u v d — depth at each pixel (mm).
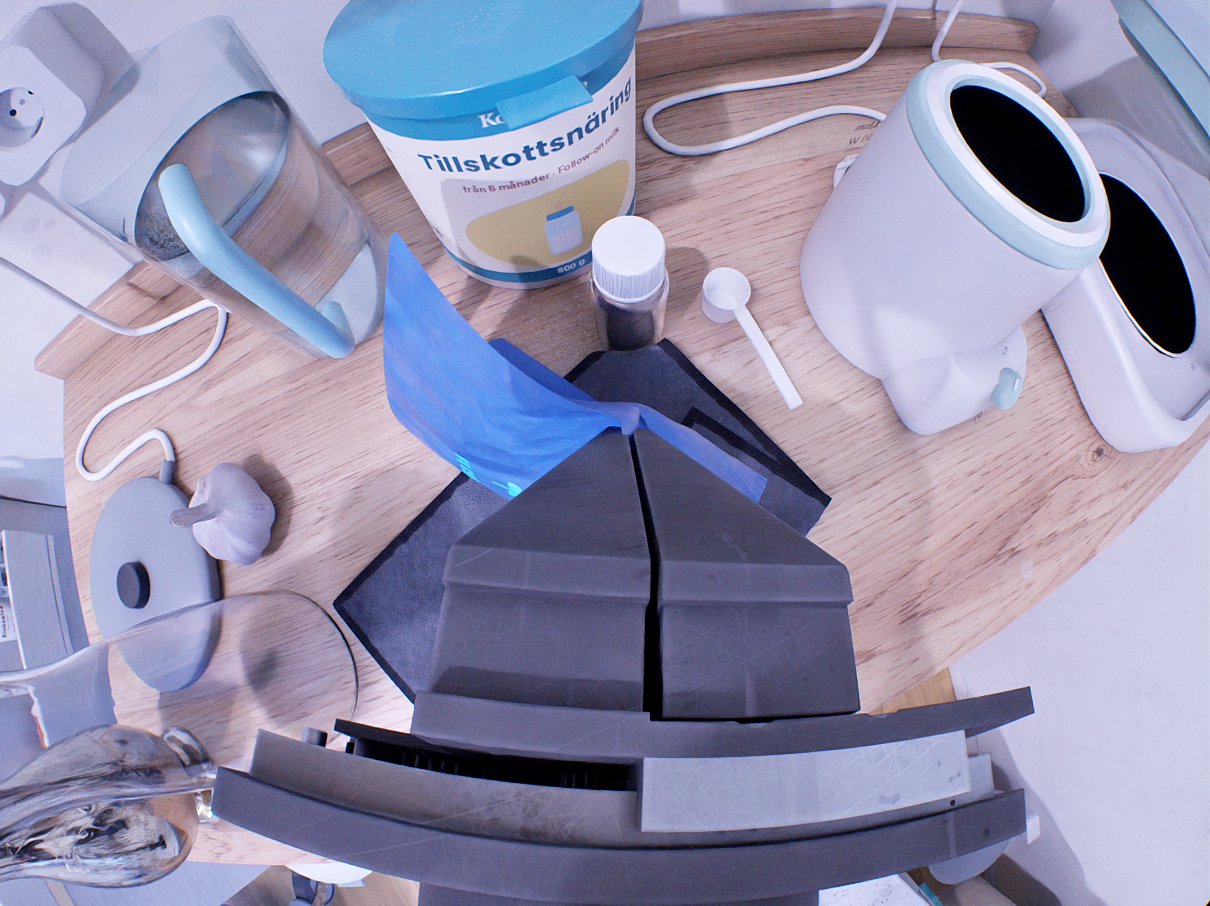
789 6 295
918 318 213
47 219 200
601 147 209
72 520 299
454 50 150
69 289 264
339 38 158
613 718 51
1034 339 282
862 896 299
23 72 92
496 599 62
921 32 315
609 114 194
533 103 152
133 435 307
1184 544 354
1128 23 103
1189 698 328
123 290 291
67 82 119
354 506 287
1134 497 256
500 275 288
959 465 271
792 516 267
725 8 291
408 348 196
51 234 212
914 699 1031
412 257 167
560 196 223
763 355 265
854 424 279
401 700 266
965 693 977
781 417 283
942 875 728
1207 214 223
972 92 163
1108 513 257
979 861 724
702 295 285
